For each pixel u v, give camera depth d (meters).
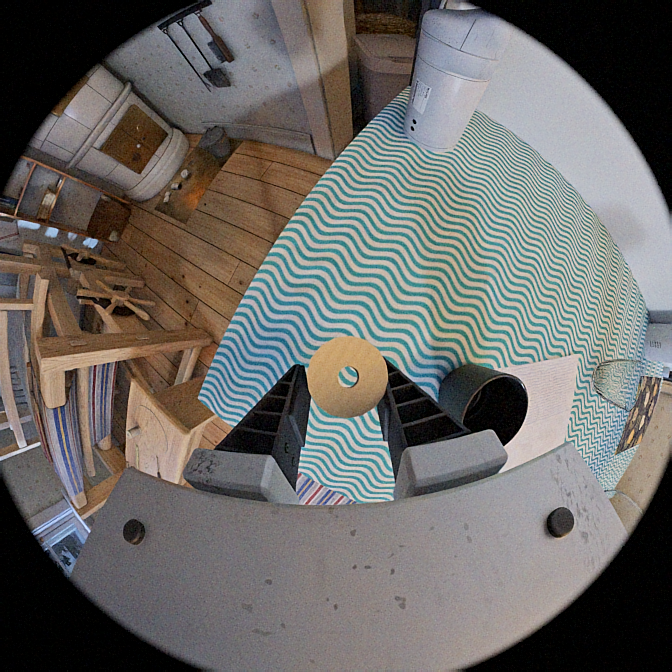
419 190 0.239
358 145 0.243
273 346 0.273
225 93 0.600
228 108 0.732
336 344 0.077
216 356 0.285
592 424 0.212
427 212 0.240
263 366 0.276
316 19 0.187
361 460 0.269
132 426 0.540
